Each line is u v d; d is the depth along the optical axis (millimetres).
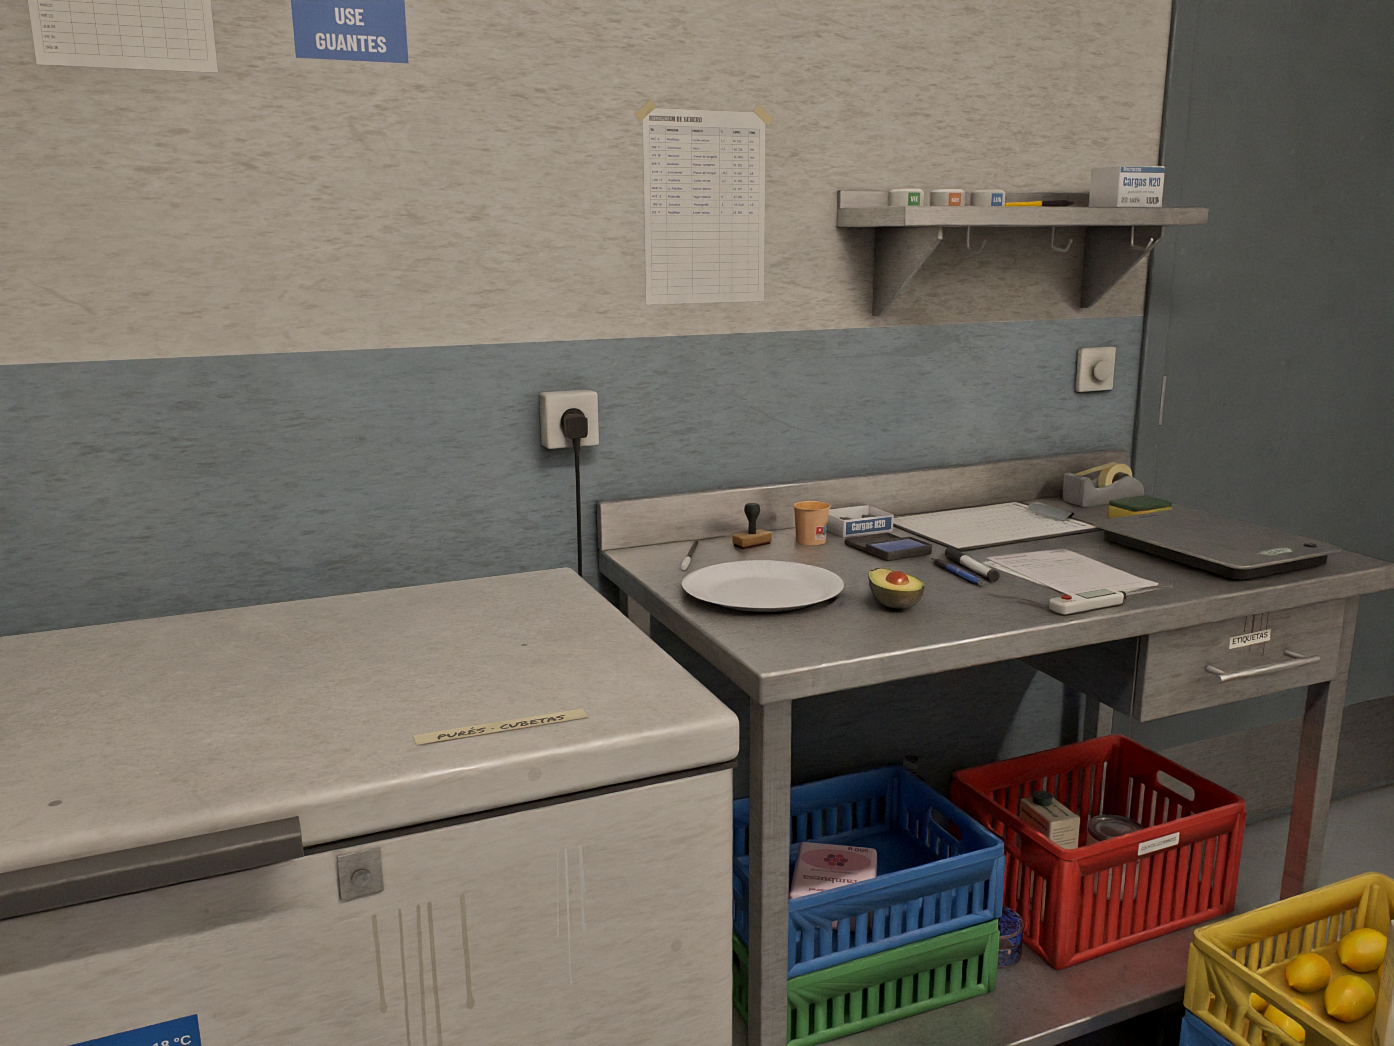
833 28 1822
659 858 1212
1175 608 1563
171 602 1617
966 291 2035
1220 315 2294
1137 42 2062
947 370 2057
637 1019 1248
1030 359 2125
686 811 1213
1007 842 1935
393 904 1102
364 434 1672
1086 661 1722
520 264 1707
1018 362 2116
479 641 1431
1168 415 2298
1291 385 2419
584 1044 1228
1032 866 1881
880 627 1473
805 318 1918
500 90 1640
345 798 1055
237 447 1606
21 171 1432
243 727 1184
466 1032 1166
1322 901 1783
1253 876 2484
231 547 1633
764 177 1831
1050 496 2184
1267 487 2459
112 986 1011
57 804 1025
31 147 1430
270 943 1061
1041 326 2118
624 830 1187
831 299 1930
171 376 1552
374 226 1613
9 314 1461
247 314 1573
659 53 1720
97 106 1448
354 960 1099
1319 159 2306
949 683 2222
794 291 1899
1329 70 2264
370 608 1560
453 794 1097
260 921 1052
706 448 1899
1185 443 2334
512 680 1305
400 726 1184
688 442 1883
